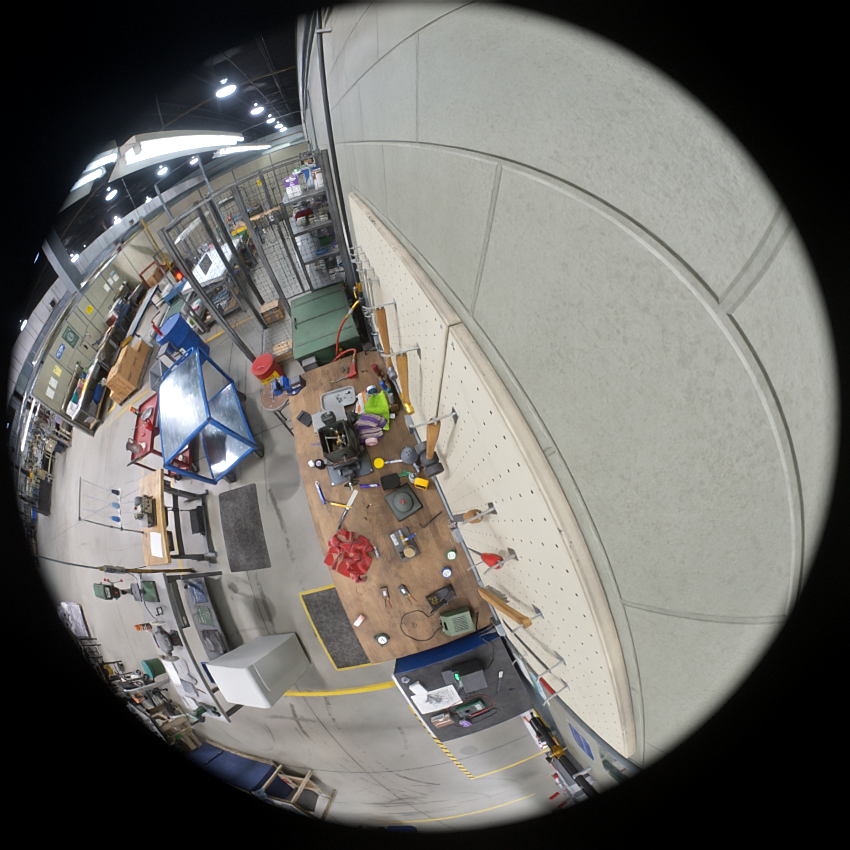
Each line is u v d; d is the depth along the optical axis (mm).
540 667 394
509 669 758
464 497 636
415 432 1265
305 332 1772
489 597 475
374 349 1526
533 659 443
